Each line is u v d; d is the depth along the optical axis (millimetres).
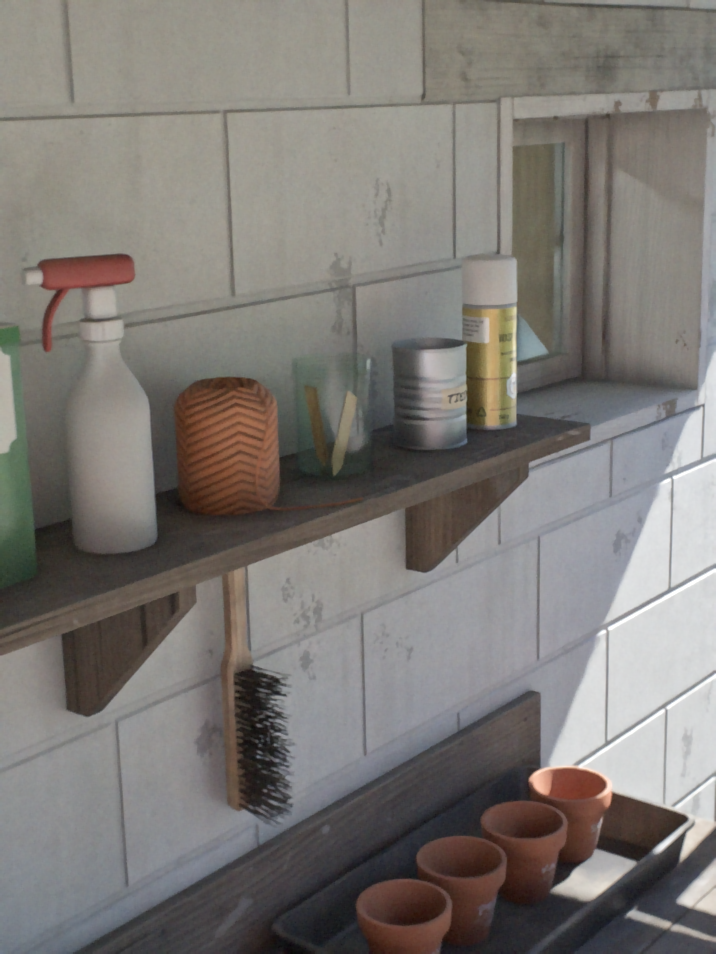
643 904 1833
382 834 1908
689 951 1733
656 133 2410
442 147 1836
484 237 1932
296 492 1529
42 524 1432
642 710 2471
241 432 1432
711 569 2609
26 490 1260
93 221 1429
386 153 1754
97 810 1542
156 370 1518
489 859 1779
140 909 1611
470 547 2008
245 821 1727
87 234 1425
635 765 2479
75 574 1284
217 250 1562
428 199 1829
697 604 2577
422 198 1819
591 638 2306
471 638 2042
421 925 1613
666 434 2400
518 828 1882
